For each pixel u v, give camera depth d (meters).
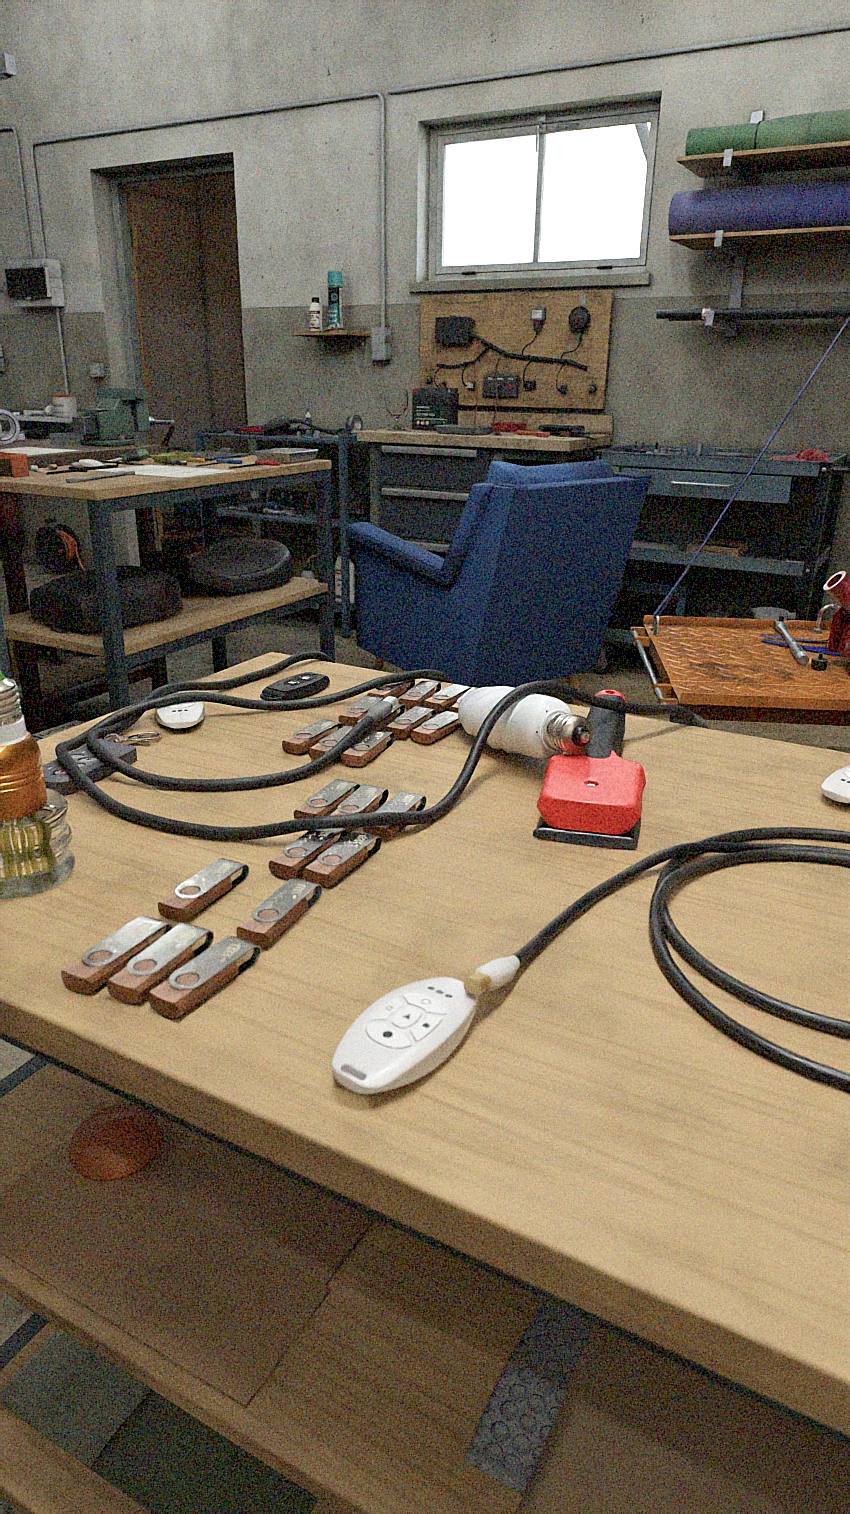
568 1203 0.324
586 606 3.080
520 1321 0.543
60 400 5.033
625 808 0.561
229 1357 0.518
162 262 6.582
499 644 2.912
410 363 4.196
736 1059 0.393
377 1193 0.342
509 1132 0.354
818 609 3.679
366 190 4.043
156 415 6.798
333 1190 0.354
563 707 0.651
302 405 4.531
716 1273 0.299
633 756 0.704
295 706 0.790
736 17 3.225
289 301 4.388
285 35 4.001
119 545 5.404
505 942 0.472
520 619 2.911
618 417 3.835
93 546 2.131
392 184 3.980
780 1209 0.322
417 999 0.403
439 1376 0.512
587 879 0.532
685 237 3.199
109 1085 0.440
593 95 3.510
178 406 6.967
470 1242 0.326
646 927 0.486
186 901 0.487
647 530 3.895
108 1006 0.421
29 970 0.446
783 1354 0.276
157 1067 0.385
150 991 0.416
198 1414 0.501
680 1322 0.291
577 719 0.625
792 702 1.713
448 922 0.488
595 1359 0.521
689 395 3.679
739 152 3.046
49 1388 0.738
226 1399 0.500
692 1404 0.499
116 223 4.868
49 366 5.231
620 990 0.436
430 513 3.865
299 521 4.159
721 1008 0.424
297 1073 0.382
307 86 4.024
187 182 6.642
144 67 4.368
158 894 0.512
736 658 2.009
